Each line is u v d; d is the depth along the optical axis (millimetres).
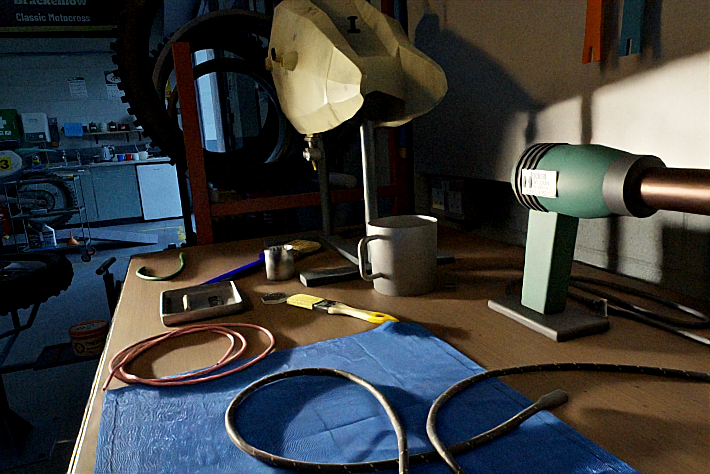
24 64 7054
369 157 808
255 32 1723
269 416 423
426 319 618
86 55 7295
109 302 2333
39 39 7066
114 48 1251
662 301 616
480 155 994
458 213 1082
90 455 389
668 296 641
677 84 600
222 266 942
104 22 7299
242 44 2254
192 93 1118
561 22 755
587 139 738
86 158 7515
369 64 742
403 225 780
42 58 7115
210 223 1179
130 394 476
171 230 6619
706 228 626
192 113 1125
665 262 685
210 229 1181
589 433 375
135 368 535
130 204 7295
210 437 399
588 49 681
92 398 480
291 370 489
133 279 892
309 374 490
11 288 1658
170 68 2194
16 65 7023
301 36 792
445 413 411
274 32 910
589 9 673
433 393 443
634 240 727
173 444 393
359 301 699
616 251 759
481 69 954
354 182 1306
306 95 791
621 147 685
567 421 392
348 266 834
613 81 683
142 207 7353
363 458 361
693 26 574
